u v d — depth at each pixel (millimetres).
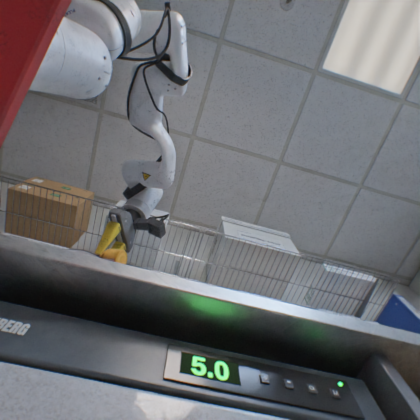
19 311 340
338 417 326
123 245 700
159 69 664
